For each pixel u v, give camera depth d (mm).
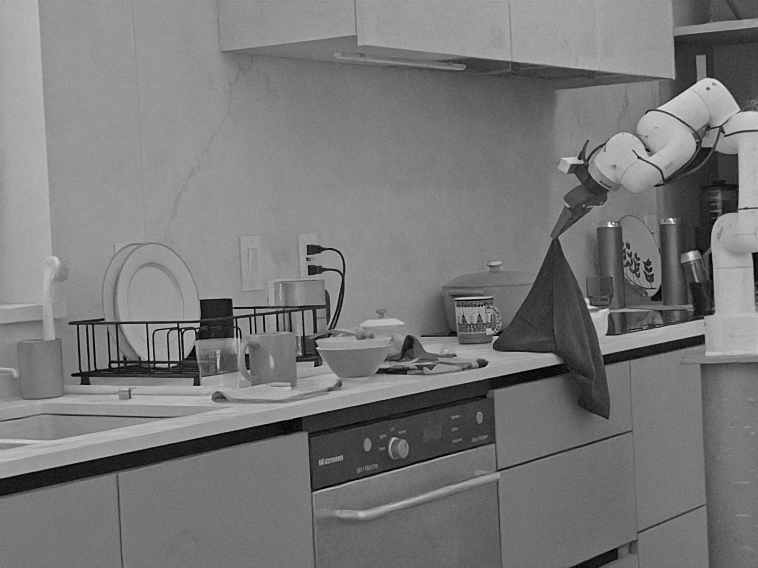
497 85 4561
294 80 3794
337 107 3932
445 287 4169
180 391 2926
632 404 3742
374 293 4043
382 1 3436
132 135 3341
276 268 3723
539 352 3482
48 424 2926
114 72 3302
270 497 2643
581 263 4951
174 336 3173
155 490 2419
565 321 3448
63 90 3184
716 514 3488
